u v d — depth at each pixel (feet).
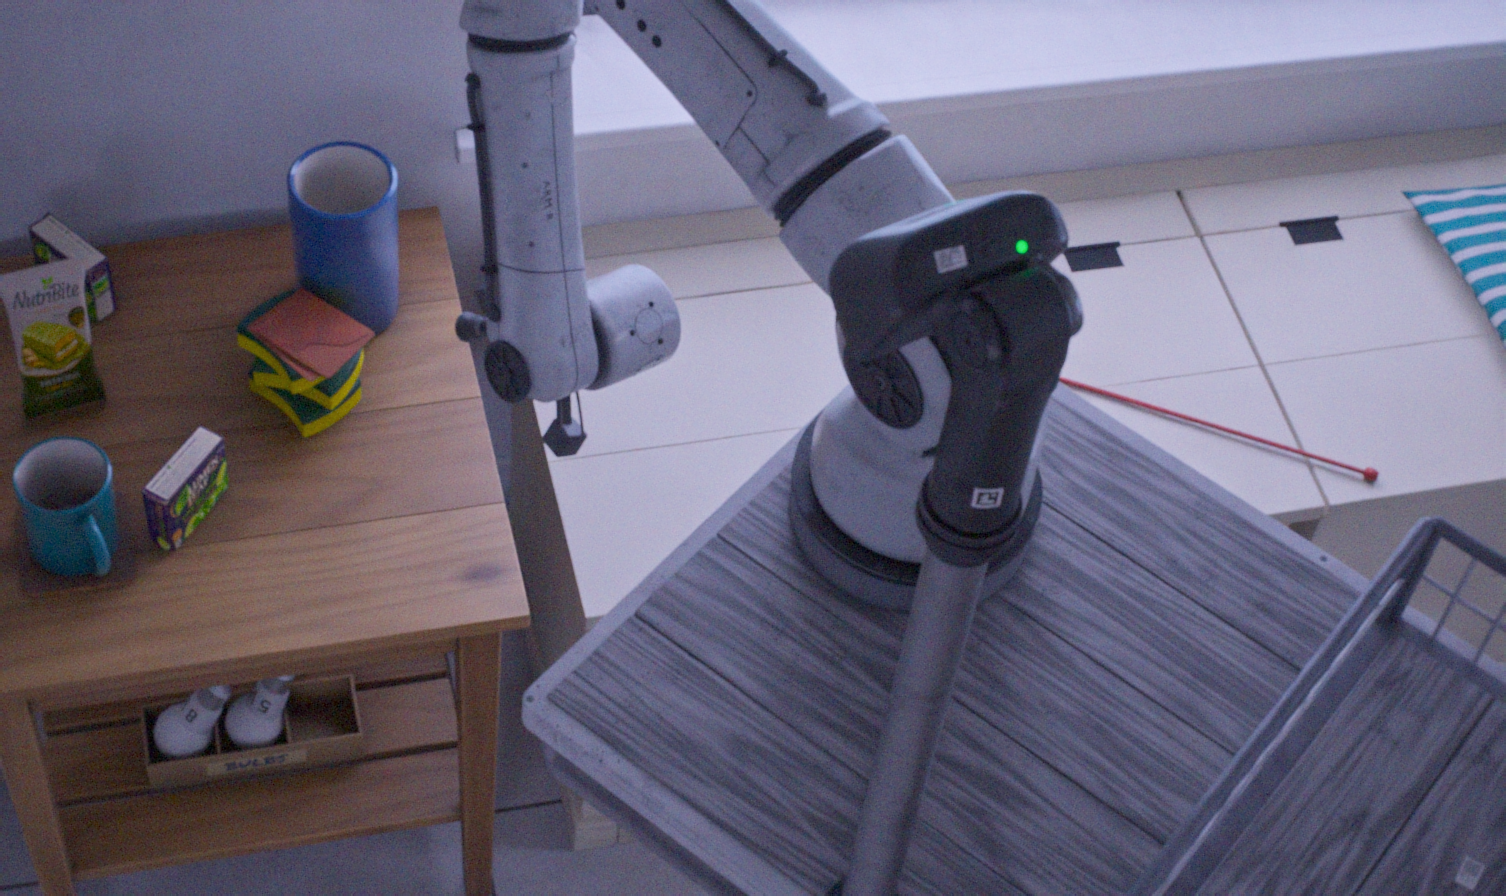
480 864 8.286
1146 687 5.390
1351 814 5.180
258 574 7.059
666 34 5.197
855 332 3.714
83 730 8.197
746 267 8.376
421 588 7.078
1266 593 5.579
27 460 6.854
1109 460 5.785
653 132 8.032
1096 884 5.070
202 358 7.542
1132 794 5.214
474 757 7.728
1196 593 5.563
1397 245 8.718
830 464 5.321
